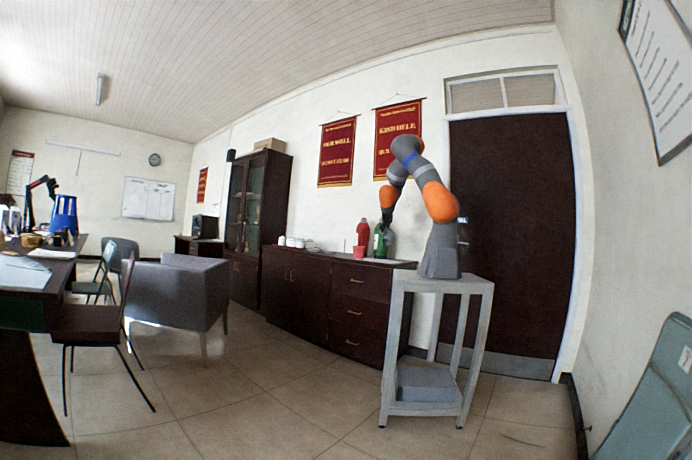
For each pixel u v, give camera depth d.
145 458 0.556
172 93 3.234
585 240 1.325
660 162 0.419
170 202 5.337
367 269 1.858
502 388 1.386
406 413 1.092
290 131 3.308
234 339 2.067
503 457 0.745
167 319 1.430
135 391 0.975
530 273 1.562
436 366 1.832
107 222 4.113
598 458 0.295
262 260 2.641
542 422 0.916
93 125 3.642
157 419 0.836
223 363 1.612
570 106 1.389
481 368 1.674
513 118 1.697
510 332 1.590
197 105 3.741
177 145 5.394
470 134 1.917
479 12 1.619
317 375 1.656
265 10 1.837
